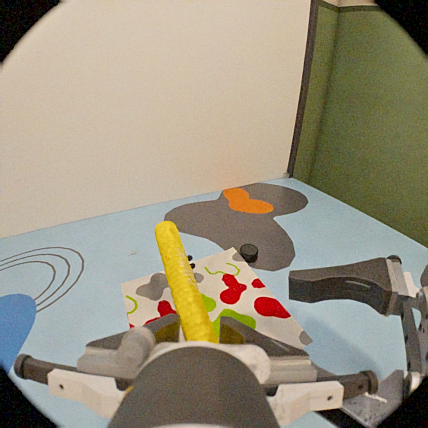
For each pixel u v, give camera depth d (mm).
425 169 642
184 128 618
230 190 776
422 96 593
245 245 488
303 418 237
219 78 598
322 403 91
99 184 576
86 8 389
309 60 681
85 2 381
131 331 106
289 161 864
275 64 655
